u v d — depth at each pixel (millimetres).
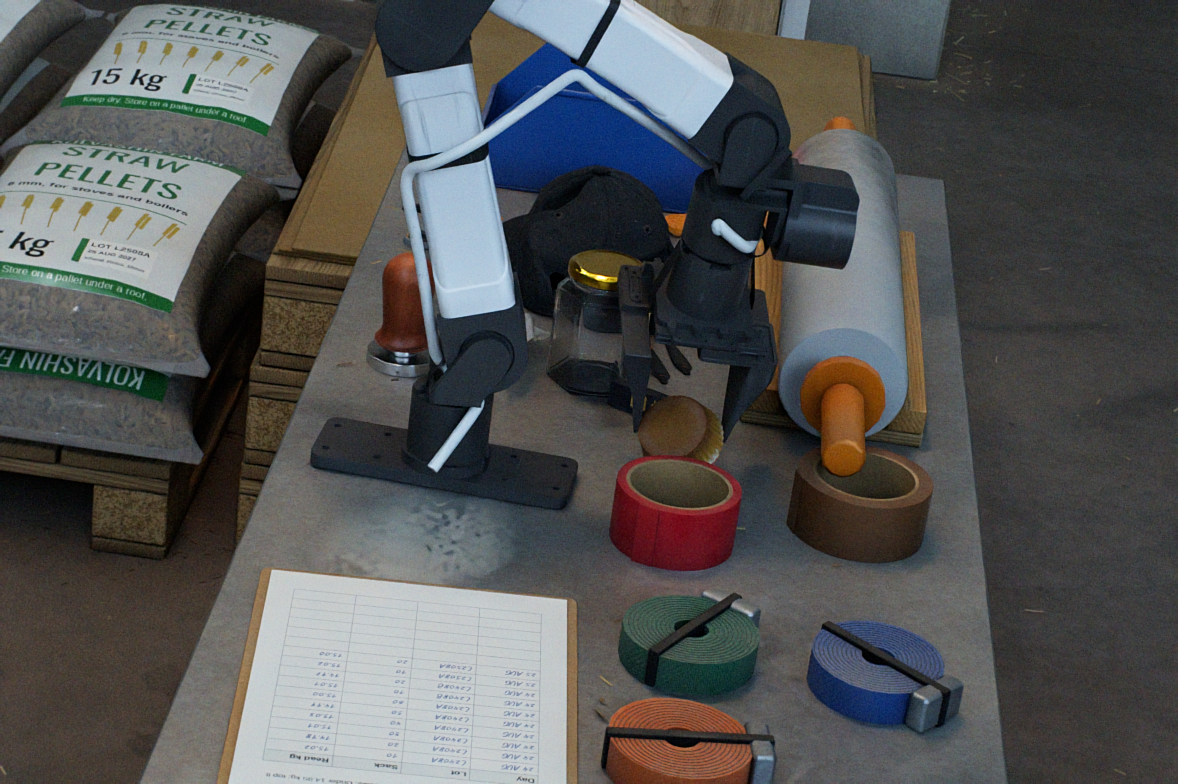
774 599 1974
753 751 1739
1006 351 4540
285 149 4043
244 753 1706
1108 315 4735
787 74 4305
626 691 1835
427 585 1925
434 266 1997
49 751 3154
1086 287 4841
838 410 2089
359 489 2049
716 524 1988
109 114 4030
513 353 2019
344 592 1900
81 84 4084
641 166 2619
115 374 3501
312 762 1706
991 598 3760
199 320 3690
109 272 3456
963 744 1826
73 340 3440
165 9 4407
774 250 2022
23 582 3487
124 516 3552
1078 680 3587
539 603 1919
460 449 2054
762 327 2081
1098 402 4393
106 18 5514
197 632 3429
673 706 1778
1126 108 5787
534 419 2193
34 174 3688
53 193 3628
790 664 1893
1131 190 5328
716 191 1987
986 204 5159
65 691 3271
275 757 1706
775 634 1928
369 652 1832
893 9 5728
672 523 1977
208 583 3541
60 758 3144
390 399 2194
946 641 1949
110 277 3450
